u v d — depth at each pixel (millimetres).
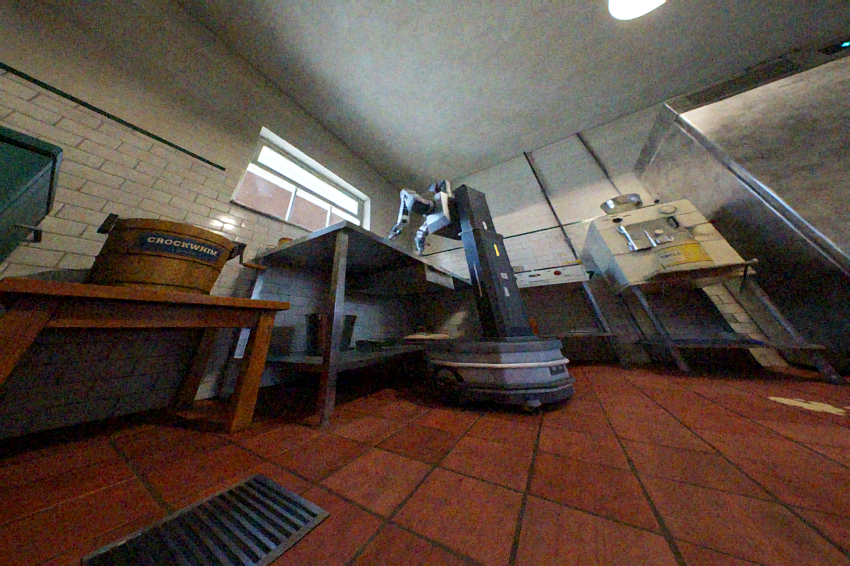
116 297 485
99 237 844
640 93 2040
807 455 428
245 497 354
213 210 1193
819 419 581
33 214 593
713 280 1229
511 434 546
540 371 716
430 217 1302
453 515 313
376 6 1448
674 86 1988
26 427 628
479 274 976
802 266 995
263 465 446
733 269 1071
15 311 407
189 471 433
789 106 1081
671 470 397
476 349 760
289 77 1834
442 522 303
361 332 1787
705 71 1877
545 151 2572
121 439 580
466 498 344
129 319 521
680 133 1351
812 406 665
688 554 251
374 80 1873
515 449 478
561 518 303
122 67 1071
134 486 394
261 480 395
